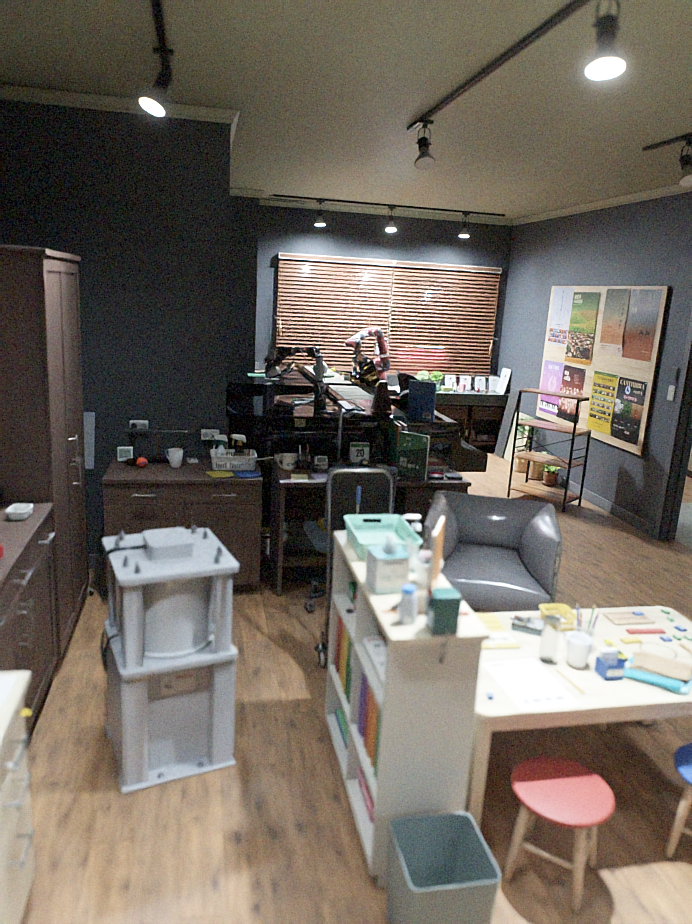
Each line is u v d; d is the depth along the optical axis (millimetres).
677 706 2357
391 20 2585
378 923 2087
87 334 4182
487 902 1887
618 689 2400
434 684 2070
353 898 2168
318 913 2109
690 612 4393
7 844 1829
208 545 2726
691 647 2733
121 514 3976
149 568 2472
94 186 3996
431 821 2097
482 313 8650
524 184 5947
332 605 2869
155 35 2884
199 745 2740
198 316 4286
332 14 2561
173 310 4248
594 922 2133
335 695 2975
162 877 2204
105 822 2415
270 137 4691
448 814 2104
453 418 8519
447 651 2051
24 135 3864
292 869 2264
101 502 4443
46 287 2911
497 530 3958
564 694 2349
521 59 2916
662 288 5694
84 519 3939
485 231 8454
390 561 2221
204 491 4040
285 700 3197
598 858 2382
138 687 2496
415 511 4319
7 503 3043
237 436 4320
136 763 2565
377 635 2469
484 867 1986
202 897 2141
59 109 3868
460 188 6357
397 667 2030
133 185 4035
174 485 3997
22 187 3924
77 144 3927
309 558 4920
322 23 2652
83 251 4067
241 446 4346
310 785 2655
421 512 4329
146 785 2591
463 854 2130
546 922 2123
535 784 2242
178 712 2663
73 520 3573
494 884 1872
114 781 2615
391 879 2036
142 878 2196
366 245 8210
